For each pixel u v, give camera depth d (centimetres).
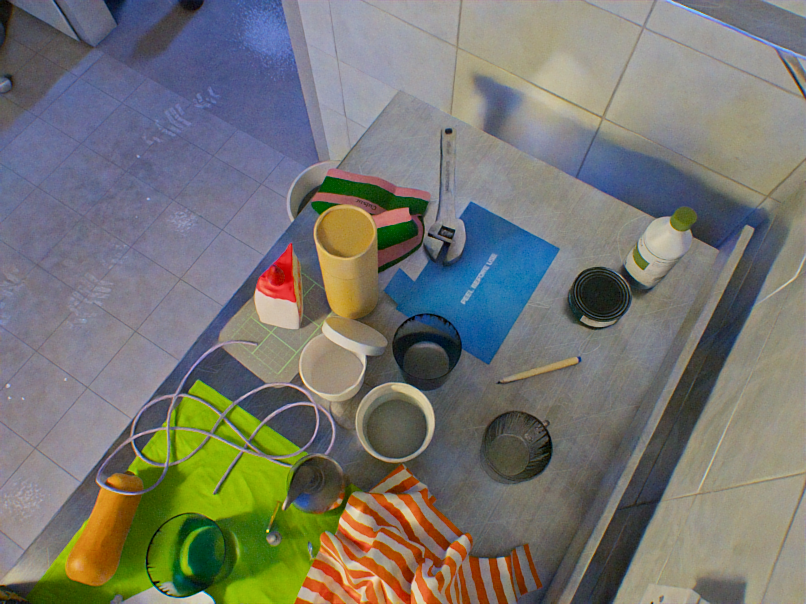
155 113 211.3
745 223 111.6
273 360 89.0
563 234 96.4
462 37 113.6
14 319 183.6
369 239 74.6
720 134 99.0
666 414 96.4
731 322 91.7
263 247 192.0
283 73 217.5
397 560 73.3
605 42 97.2
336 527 80.6
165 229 194.6
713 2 41.5
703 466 69.6
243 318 91.5
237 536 80.3
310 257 95.5
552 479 82.6
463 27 111.5
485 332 90.3
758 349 74.2
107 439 170.3
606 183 124.0
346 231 74.9
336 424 85.7
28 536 161.2
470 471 83.1
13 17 227.6
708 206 113.4
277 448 84.4
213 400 86.9
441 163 100.4
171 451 84.3
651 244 82.6
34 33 224.7
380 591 73.1
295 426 85.7
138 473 83.3
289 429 85.5
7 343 180.9
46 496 164.9
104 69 218.5
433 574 75.3
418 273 94.2
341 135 169.6
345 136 168.8
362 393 87.3
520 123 123.8
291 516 81.1
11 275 189.0
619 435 84.6
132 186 200.5
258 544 79.9
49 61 219.9
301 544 79.8
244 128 208.9
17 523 162.4
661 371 85.5
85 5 210.8
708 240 120.8
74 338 181.3
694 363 97.8
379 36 126.6
